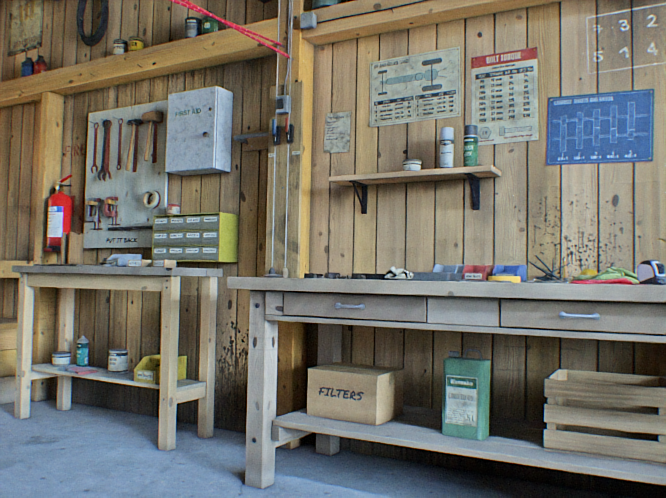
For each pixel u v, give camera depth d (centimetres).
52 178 419.6
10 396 401.5
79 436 323.0
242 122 351.7
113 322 393.8
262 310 253.2
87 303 406.7
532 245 270.5
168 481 256.0
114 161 394.7
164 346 304.8
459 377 232.1
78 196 416.2
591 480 253.9
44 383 413.3
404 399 295.7
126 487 247.0
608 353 253.4
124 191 388.9
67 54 429.6
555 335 196.6
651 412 224.5
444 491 251.2
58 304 420.6
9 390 400.9
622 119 254.7
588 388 208.4
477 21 287.3
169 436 302.4
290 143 315.1
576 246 261.4
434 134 294.9
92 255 406.5
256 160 345.3
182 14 378.2
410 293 217.1
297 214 310.9
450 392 233.7
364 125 313.5
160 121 376.7
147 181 379.5
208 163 342.1
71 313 388.9
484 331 207.8
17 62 457.6
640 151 250.9
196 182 365.7
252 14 351.9
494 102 281.1
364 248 310.1
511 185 276.2
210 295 330.2
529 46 275.2
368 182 303.0
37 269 351.1
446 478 268.0
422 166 297.1
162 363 305.0
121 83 398.8
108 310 396.3
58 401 384.9
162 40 385.2
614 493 249.3
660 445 197.2
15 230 448.0
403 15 290.8
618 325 187.3
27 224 441.6
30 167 443.2
